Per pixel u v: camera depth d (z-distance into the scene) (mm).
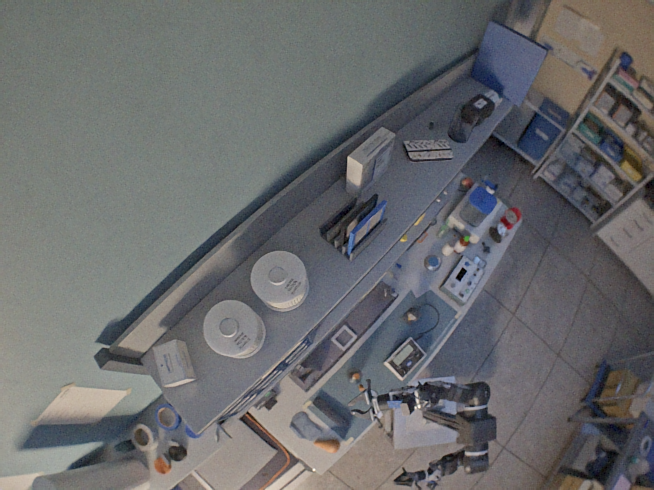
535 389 1953
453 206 1720
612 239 2370
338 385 1282
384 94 801
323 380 1294
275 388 1275
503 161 3078
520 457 1686
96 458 787
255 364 634
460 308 1438
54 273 342
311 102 597
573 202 2688
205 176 512
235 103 450
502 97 1023
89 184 326
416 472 965
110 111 289
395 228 791
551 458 1628
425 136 952
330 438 1165
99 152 312
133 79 286
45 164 250
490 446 1771
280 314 689
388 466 1765
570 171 2607
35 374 379
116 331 552
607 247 2539
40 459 478
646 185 1875
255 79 444
